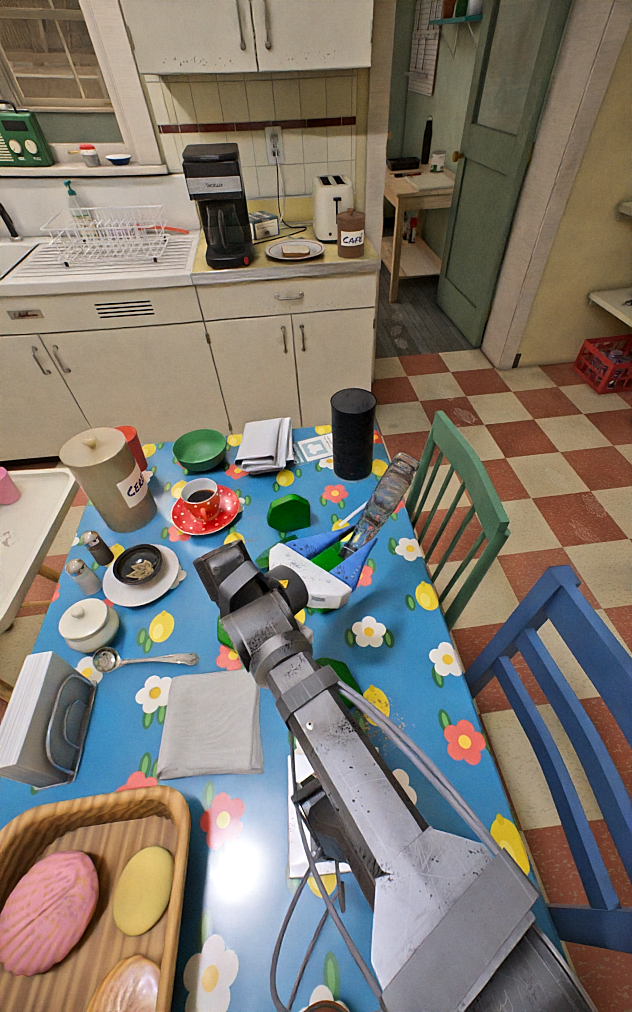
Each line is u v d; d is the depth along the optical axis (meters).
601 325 2.701
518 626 0.709
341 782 0.267
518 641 0.724
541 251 2.307
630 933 0.525
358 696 0.311
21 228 1.942
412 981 0.202
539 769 1.264
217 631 0.746
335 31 1.440
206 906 0.523
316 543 0.572
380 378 2.801
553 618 0.639
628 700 0.523
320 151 1.886
